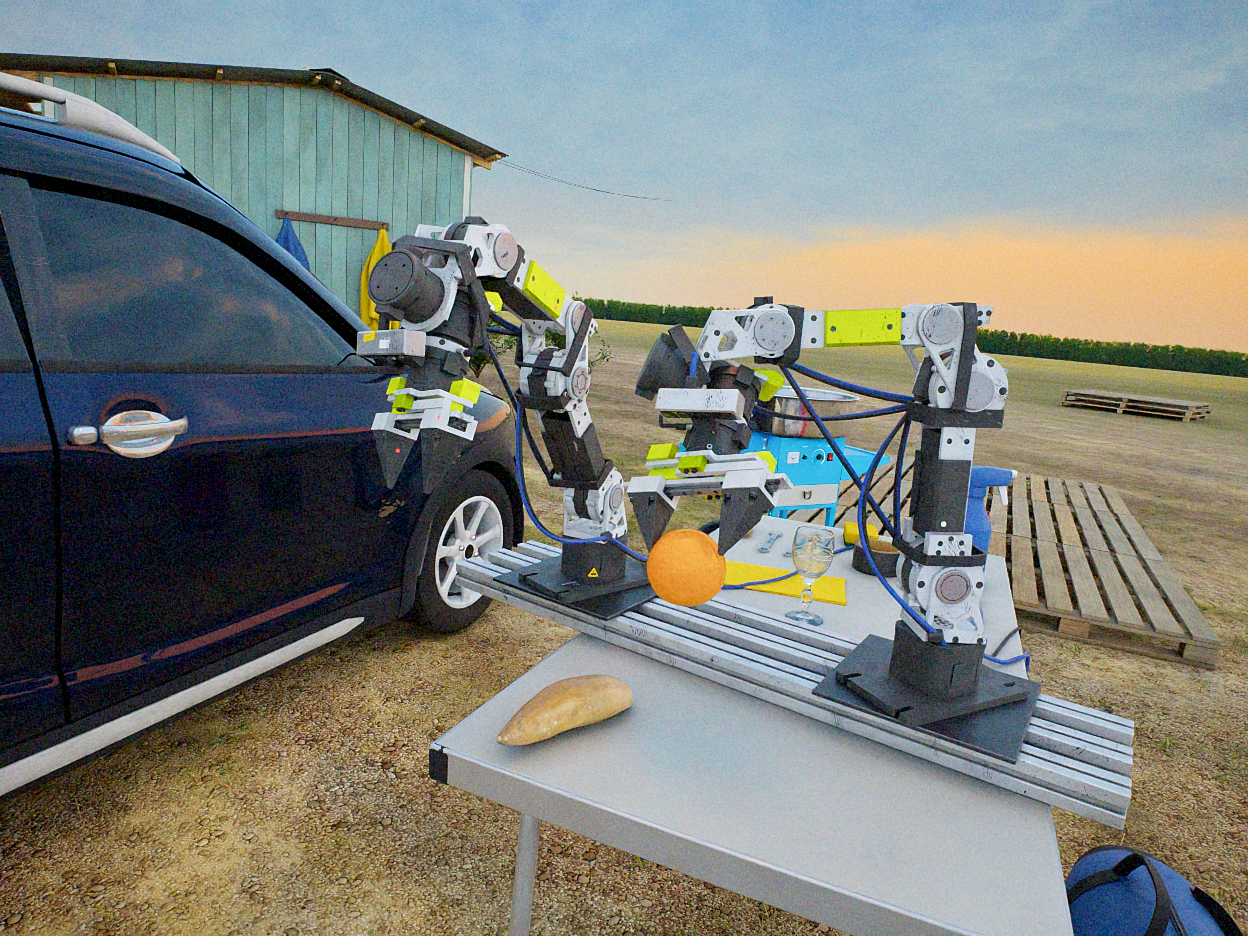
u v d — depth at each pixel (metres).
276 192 6.584
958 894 0.641
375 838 1.683
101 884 1.475
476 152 7.528
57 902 1.419
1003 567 1.615
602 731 0.861
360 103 6.816
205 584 1.743
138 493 1.535
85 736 1.523
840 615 1.271
